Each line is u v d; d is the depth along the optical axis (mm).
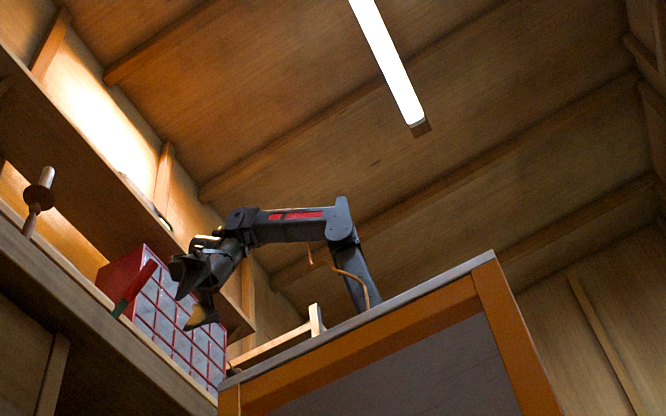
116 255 1742
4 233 638
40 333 671
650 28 2354
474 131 2745
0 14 1801
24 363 633
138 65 2217
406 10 2361
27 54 1852
